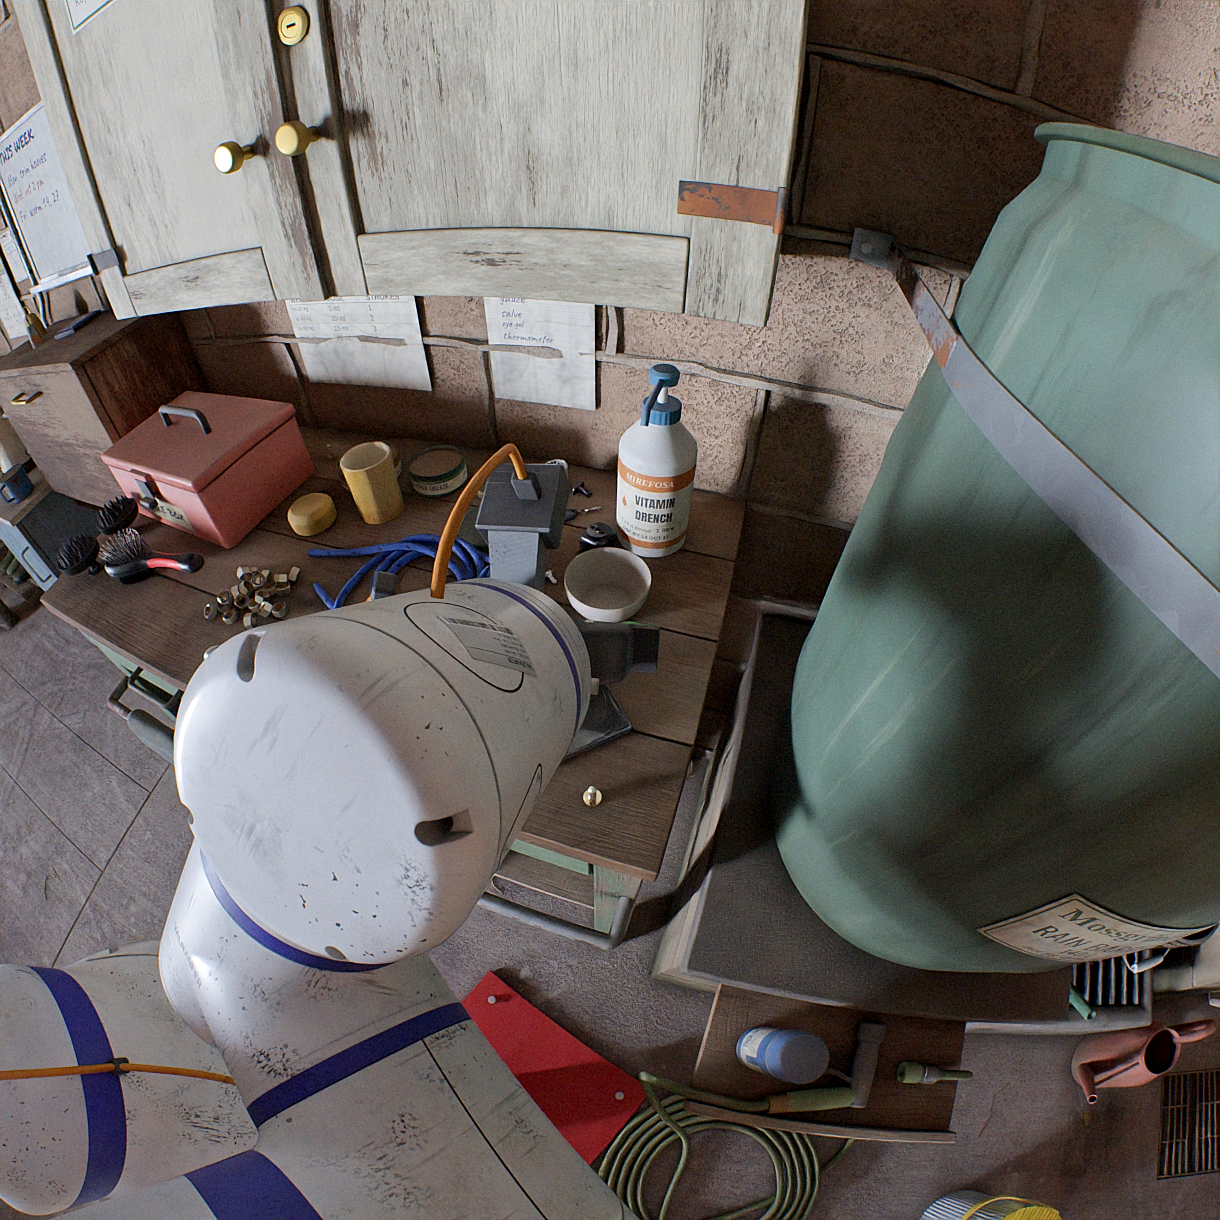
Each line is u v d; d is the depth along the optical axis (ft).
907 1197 2.179
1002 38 0.878
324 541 2.477
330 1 0.785
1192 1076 2.103
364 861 0.379
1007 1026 2.334
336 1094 0.400
